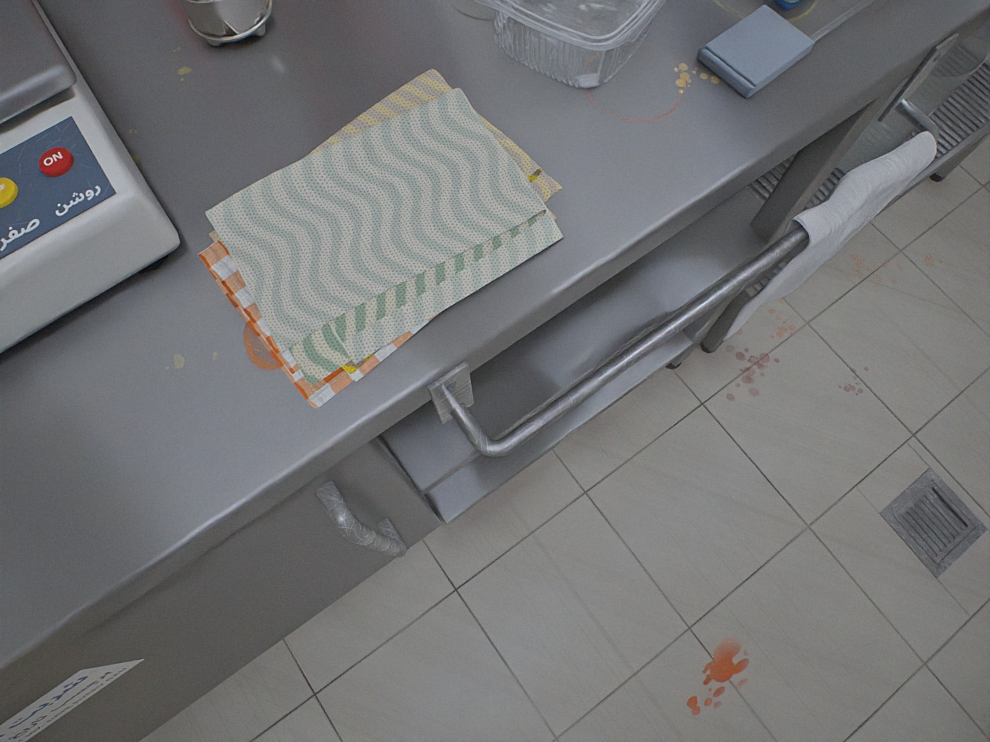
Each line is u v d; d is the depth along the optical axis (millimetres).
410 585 1138
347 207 381
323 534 573
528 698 1076
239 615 626
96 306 380
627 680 1084
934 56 463
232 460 347
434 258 370
